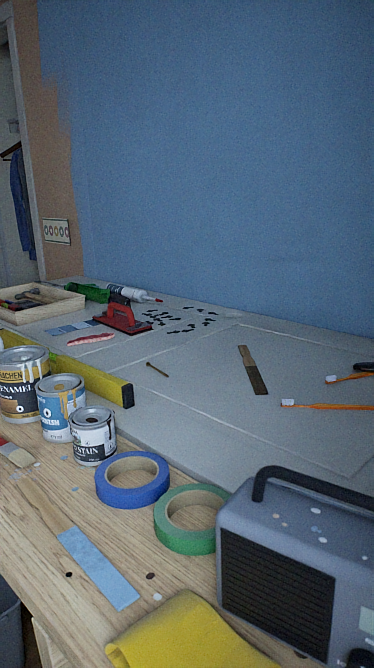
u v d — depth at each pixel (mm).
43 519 634
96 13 1772
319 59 1205
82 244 2248
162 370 1132
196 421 899
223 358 1190
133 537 600
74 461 770
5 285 3296
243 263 1563
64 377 864
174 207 1732
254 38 1323
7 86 3048
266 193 1428
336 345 1238
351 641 390
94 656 448
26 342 1213
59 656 527
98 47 1813
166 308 1677
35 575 546
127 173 1877
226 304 1666
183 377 1088
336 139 1228
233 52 1384
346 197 1249
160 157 1719
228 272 1621
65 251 2380
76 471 743
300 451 780
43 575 546
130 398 943
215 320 1491
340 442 800
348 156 1217
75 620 487
